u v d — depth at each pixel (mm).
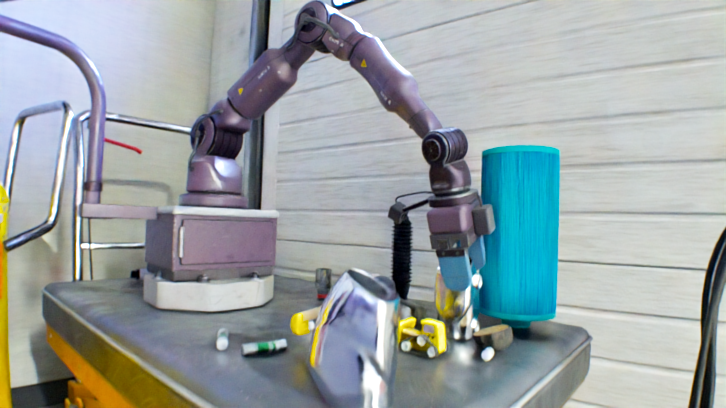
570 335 621
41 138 1325
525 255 620
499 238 638
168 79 1692
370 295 344
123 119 1158
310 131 1363
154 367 470
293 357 486
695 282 725
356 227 1228
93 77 669
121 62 1535
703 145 725
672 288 749
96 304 704
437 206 561
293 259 1388
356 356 344
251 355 483
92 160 677
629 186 805
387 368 345
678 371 735
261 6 1537
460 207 536
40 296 1326
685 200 742
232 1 1774
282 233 1427
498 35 984
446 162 550
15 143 849
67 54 631
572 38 879
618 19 821
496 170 647
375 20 1216
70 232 1407
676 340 739
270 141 1483
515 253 627
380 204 1178
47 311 848
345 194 1260
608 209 828
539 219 620
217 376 413
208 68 1840
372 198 1196
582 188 860
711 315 407
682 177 746
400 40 1159
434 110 1084
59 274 1377
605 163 835
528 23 940
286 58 695
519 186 628
